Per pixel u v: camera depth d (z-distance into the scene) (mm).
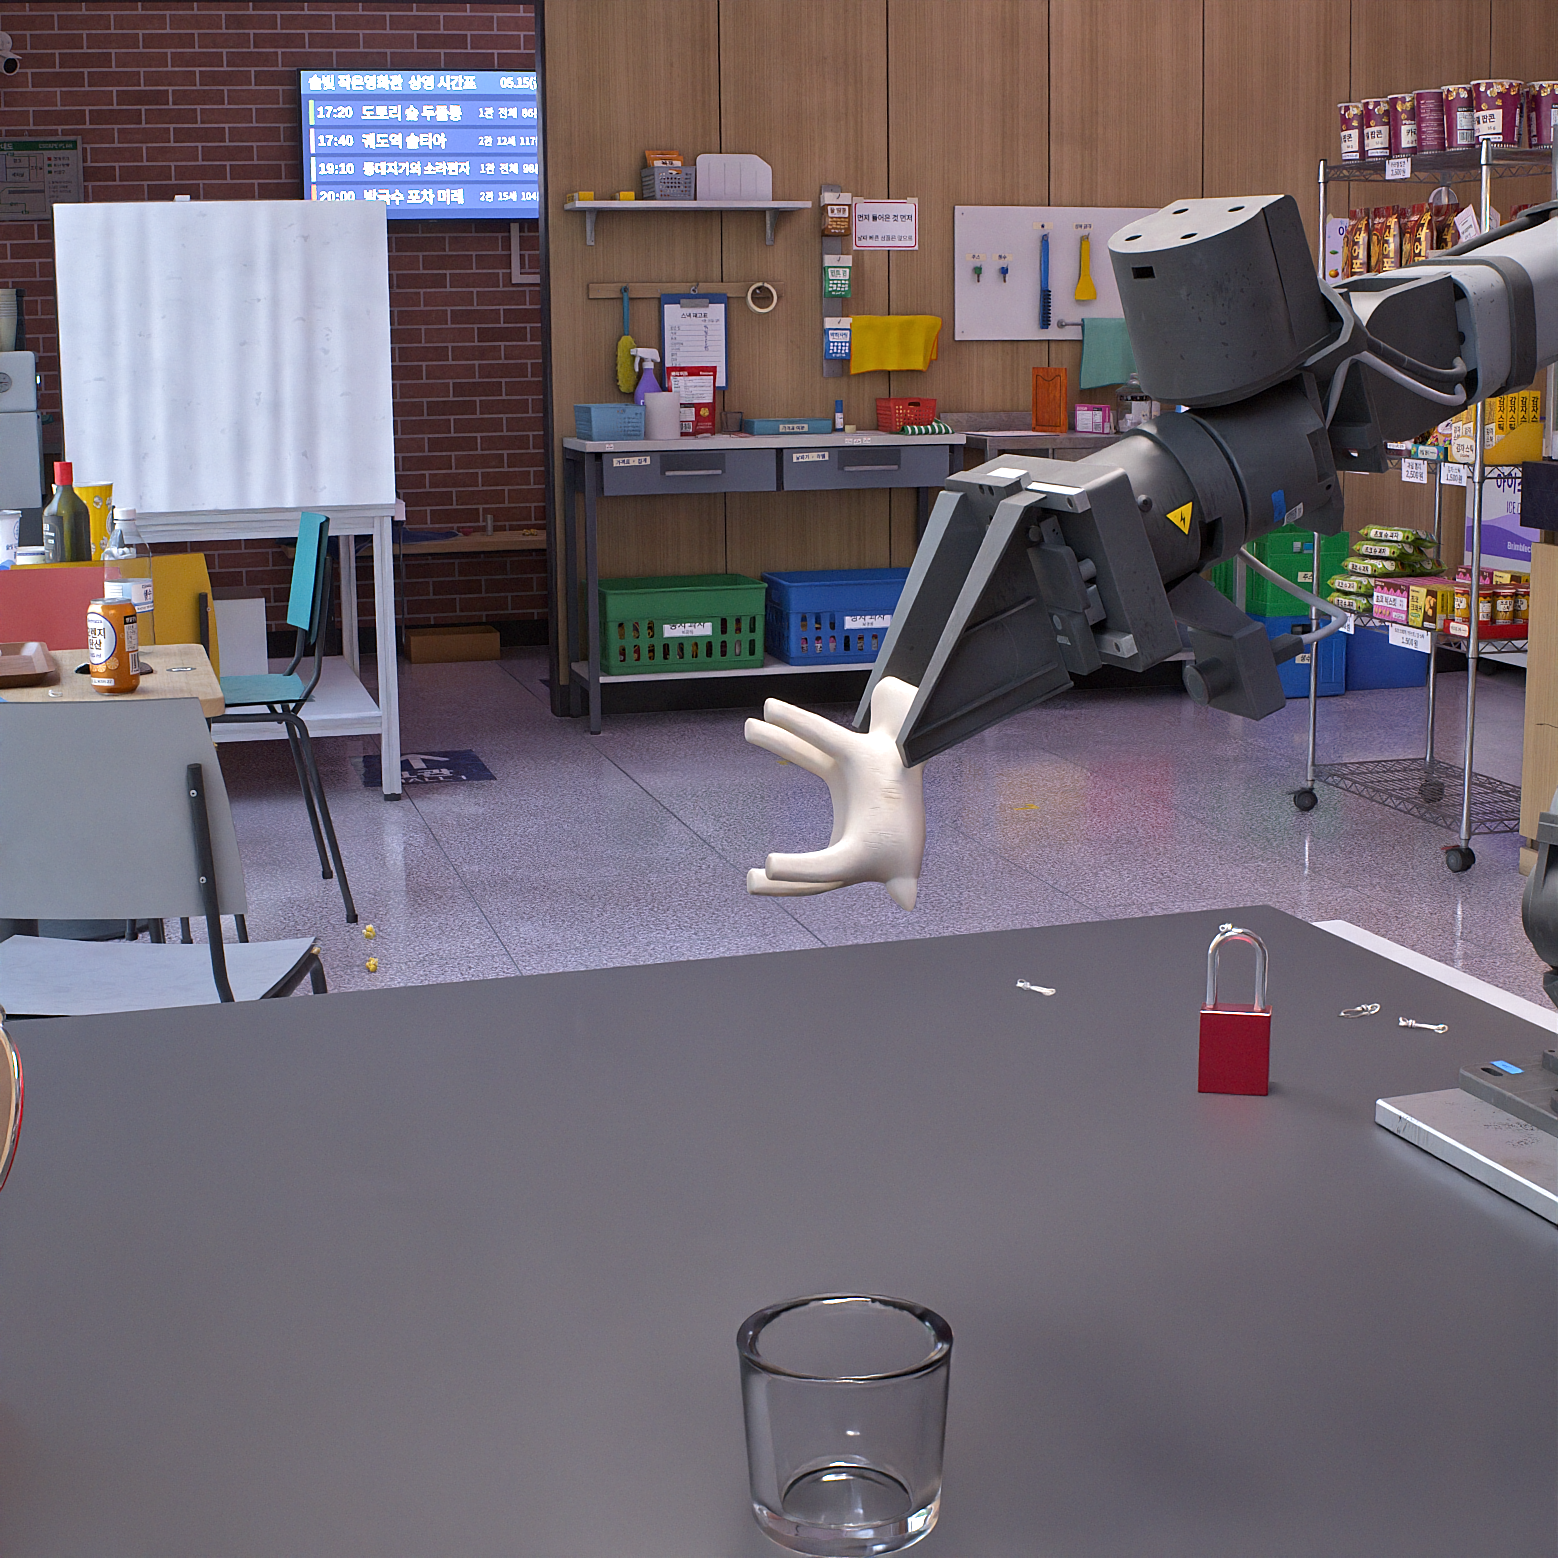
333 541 8510
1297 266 892
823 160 7459
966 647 876
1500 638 5244
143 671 3352
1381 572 5688
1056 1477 857
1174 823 5850
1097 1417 905
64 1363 957
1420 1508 826
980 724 884
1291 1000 1465
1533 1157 1139
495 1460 875
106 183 8532
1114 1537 812
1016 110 7597
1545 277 996
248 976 2789
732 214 7413
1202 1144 1209
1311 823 5831
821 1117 1260
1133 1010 1449
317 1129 1246
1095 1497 841
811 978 1530
